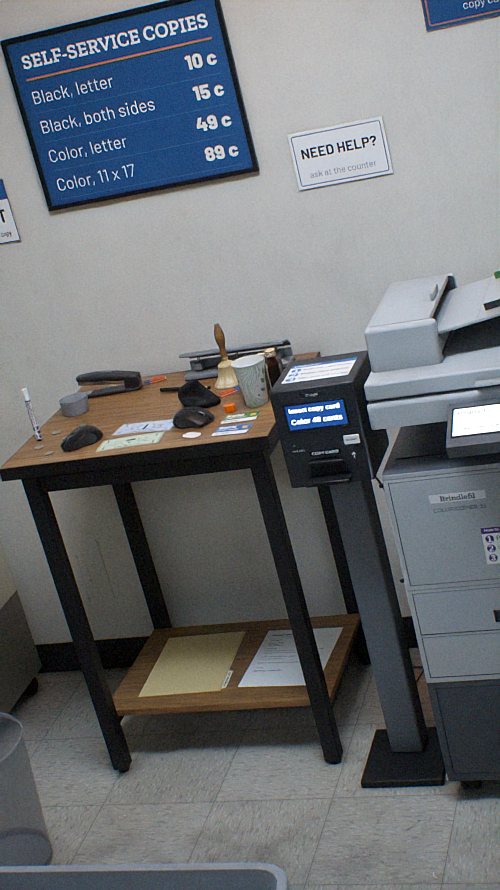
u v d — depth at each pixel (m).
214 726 3.667
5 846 3.146
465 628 2.922
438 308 2.934
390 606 3.161
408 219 3.325
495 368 2.675
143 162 3.435
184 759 3.552
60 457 3.212
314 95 3.265
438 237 3.323
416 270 3.371
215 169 3.393
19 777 3.343
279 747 3.499
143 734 3.715
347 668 3.784
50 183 3.525
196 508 3.812
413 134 3.240
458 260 3.333
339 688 3.461
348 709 3.589
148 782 3.492
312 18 3.194
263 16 3.222
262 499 3.120
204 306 3.560
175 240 3.507
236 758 3.499
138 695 3.576
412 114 3.222
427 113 3.212
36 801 3.225
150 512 3.857
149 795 3.437
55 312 3.682
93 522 3.921
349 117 3.264
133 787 3.487
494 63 3.127
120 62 3.348
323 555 3.765
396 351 2.787
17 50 3.405
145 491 3.834
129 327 3.642
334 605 3.820
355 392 2.861
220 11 3.229
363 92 3.231
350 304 3.452
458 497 2.803
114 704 3.521
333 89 3.247
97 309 3.645
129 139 3.421
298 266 3.448
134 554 3.829
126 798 3.449
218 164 3.386
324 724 3.326
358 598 3.172
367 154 3.283
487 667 2.946
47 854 3.300
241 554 3.833
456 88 3.171
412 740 3.291
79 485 3.248
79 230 3.567
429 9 3.112
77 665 4.140
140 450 3.124
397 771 3.249
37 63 3.405
